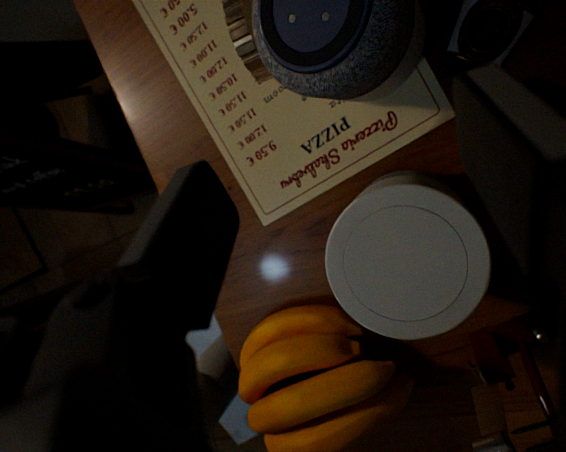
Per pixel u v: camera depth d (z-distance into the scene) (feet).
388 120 1.014
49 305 3.776
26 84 2.897
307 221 1.182
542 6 0.839
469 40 0.794
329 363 1.063
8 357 0.178
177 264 0.221
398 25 0.636
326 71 0.670
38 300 3.849
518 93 0.176
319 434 1.041
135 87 1.285
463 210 0.642
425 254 0.673
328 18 0.630
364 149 1.057
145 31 1.215
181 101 1.234
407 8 0.664
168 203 0.239
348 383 1.006
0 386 0.174
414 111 0.985
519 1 0.729
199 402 0.199
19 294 5.932
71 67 2.926
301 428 1.091
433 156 1.000
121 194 3.644
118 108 4.299
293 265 1.241
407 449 1.265
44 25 3.739
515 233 0.179
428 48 0.940
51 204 3.574
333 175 1.109
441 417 1.189
